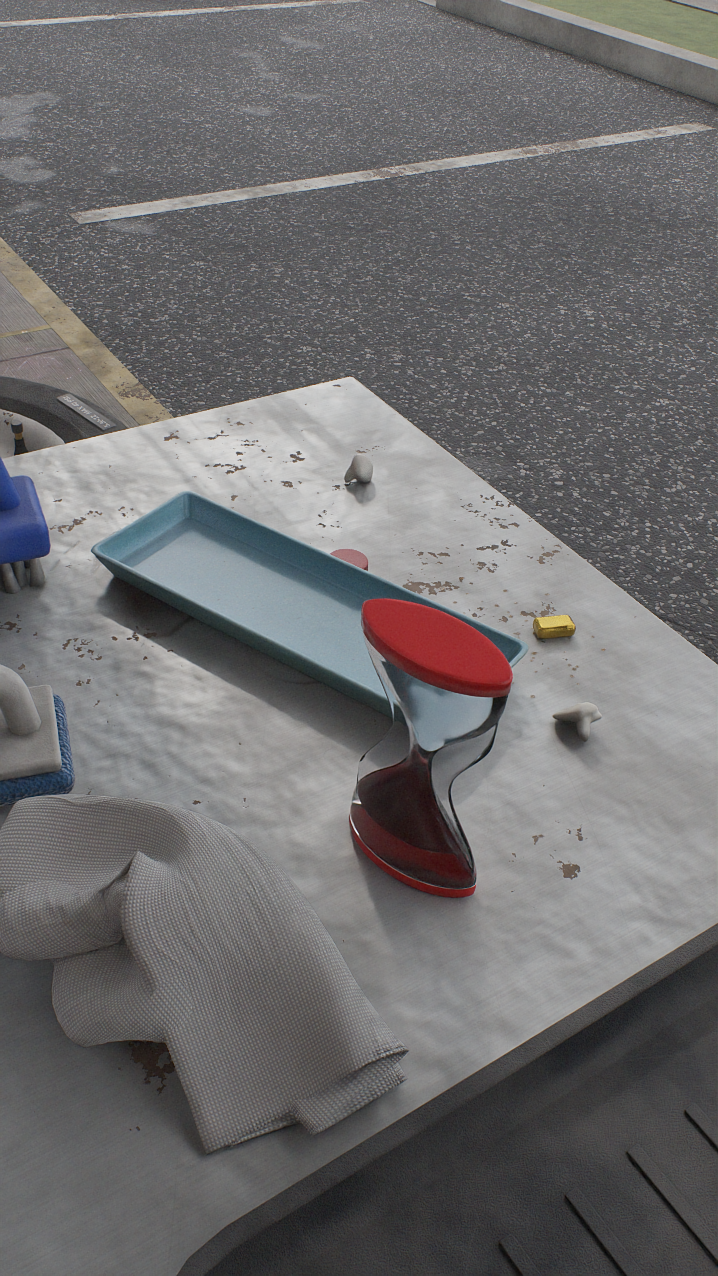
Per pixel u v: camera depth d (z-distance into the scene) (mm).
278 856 535
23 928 451
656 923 514
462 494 794
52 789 549
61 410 1183
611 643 671
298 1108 428
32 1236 397
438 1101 420
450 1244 397
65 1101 436
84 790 562
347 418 873
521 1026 470
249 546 721
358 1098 436
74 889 459
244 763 581
